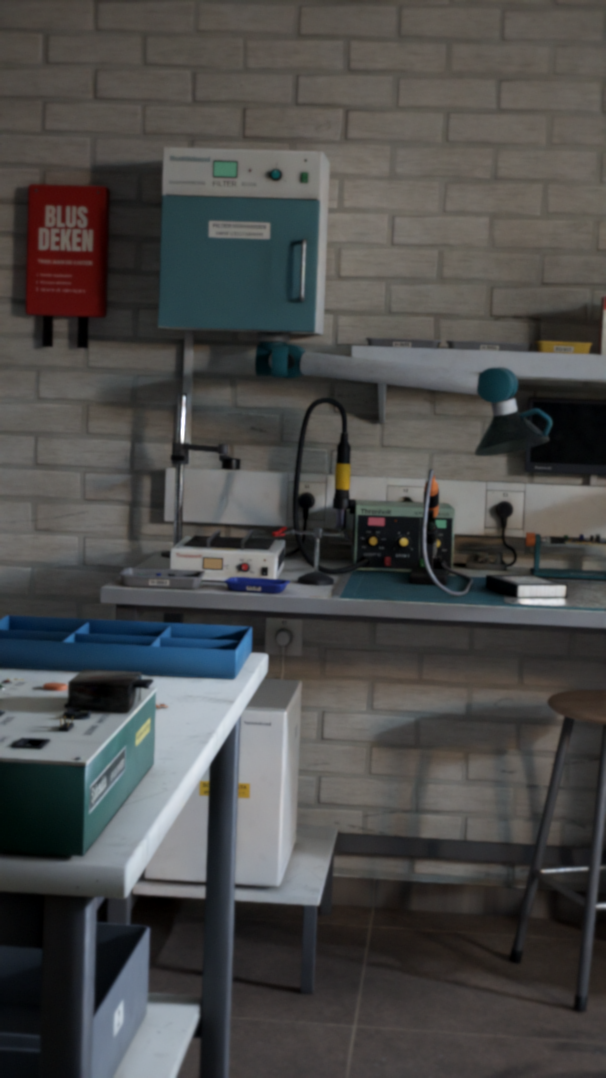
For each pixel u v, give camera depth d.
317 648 4.043
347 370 3.489
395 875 4.078
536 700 4.010
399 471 3.988
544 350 3.717
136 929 2.322
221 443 4.021
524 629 3.349
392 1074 3.120
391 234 3.944
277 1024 3.335
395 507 3.780
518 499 3.927
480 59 3.891
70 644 2.177
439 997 3.510
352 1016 3.390
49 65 3.976
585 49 3.868
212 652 2.165
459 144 3.913
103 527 4.061
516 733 4.023
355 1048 3.232
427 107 3.910
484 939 3.877
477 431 3.966
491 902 4.050
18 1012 2.312
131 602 3.353
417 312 3.952
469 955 3.768
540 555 3.981
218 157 3.756
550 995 3.545
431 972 3.653
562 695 3.642
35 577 4.086
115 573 4.069
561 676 3.999
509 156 3.903
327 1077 3.097
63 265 3.966
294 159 3.742
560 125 3.888
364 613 3.316
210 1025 2.375
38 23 3.966
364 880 4.071
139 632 2.370
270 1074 3.100
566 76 3.879
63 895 1.378
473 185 3.917
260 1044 3.234
